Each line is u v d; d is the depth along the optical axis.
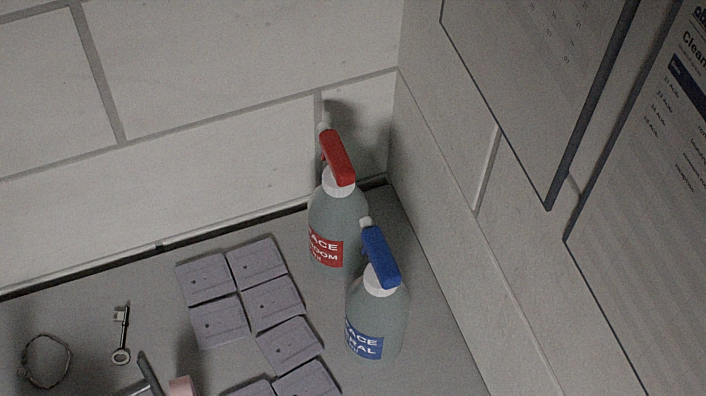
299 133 1.042
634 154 0.549
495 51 0.710
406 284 1.111
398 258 1.129
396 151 1.110
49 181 0.946
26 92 0.819
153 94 0.889
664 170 0.521
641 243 0.574
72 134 0.895
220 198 1.100
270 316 1.076
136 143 0.950
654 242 0.557
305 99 0.989
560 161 0.656
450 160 0.917
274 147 1.047
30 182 0.935
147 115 0.913
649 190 0.545
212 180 1.059
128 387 1.034
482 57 0.740
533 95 0.667
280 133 1.028
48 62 0.797
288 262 1.124
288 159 1.080
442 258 1.055
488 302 0.936
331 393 1.027
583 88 0.588
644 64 0.515
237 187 1.092
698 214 0.499
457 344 1.070
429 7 0.838
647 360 0.613
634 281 0.599
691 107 0.475
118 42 0.809
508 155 0.762
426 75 0.908
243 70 0.908
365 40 0.938
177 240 1.148
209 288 1.094
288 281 1.101
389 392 1.037
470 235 0.927
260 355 1.058
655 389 0.613
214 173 1.048
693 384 0.559
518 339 0.878
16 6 0.728
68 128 0.885
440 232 1.030
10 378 1.036
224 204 1.115
